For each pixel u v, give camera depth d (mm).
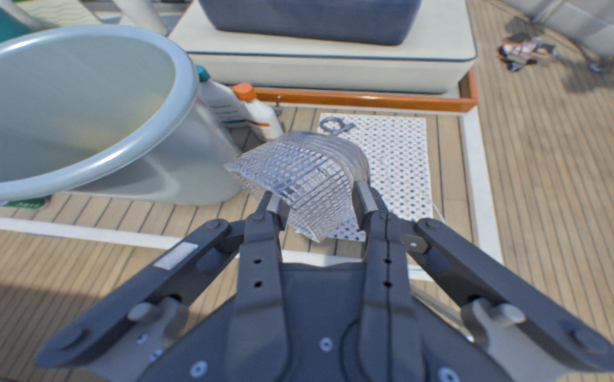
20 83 234
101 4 711
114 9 724
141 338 50
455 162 428
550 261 867
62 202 429
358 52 412
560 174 1023
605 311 789
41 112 257
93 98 287
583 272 846
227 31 452
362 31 382
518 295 53
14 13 582
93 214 415
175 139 200
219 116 439
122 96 302
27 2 555
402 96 462
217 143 271
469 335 350
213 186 318
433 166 426
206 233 77
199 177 272
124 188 212
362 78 464
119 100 306
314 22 383
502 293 54
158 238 395
